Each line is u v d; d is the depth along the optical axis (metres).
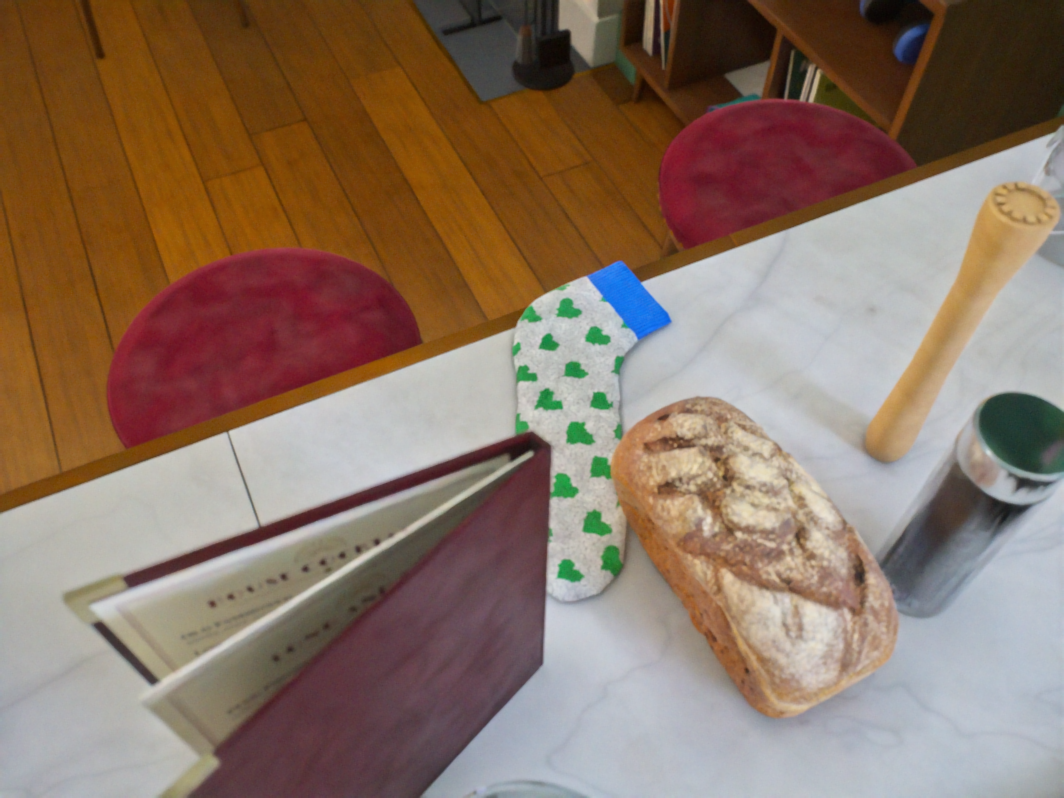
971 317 0.476
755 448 0.488
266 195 2.251
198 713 0.317
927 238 0.705
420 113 2.428
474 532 0.324
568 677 0.513
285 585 0.348
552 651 0.521
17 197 2.246
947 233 0.709
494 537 0.342
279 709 0.286
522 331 0.642
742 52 2.222
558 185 2.273
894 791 0.479
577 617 0.533
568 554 0.546
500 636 0.421
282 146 2.353
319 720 0.315
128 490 0.580
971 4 1.370
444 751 0.462
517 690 0.504
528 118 2.417
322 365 1.000
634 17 2.257
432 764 0.459
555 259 2.132
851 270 0.687
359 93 2.475
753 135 1.216
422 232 2.180
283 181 2.279
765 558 0.447
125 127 2.394
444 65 2.545
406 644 0.336
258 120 2.411
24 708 0.503
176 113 2.427
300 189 2.263
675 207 1.168
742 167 1.181
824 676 0.432
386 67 2.540
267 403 0.617
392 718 0.372
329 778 0.356
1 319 2.027
